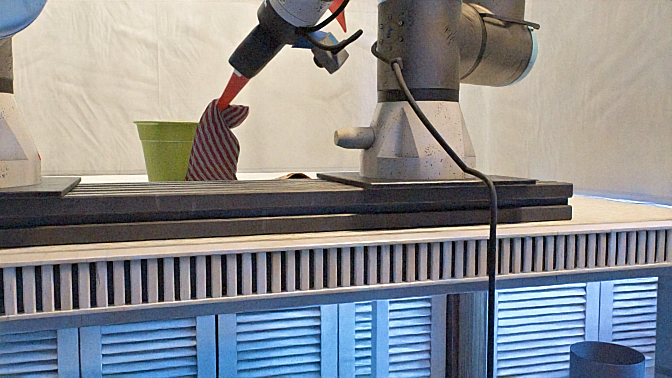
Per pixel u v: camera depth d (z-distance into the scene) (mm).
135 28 1424
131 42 1422
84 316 502
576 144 946
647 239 632
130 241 514
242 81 706
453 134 621
